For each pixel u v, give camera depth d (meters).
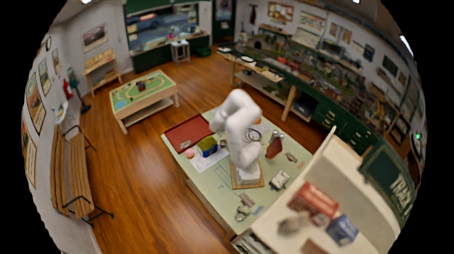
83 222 1.051
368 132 1.310
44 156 0.760
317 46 3.501
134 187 1.682
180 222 1.459
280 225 0.450
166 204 1.587
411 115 1.625
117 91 2.350
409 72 1.187
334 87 1.565
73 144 1.510
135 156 2.001
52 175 0.791
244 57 2.367
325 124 1.848
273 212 0.505
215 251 1.260
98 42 2.687
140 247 1.180
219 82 3.378
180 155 1.058
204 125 1.255
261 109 2.779
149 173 1.842
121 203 1.505
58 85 1.543
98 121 2.466
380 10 0.447
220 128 0.788
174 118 2.553
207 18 4.497
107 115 2.589
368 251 0.269
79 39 2.135
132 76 3.697
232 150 0.663
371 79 2.777
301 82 1.879
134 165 1.900
